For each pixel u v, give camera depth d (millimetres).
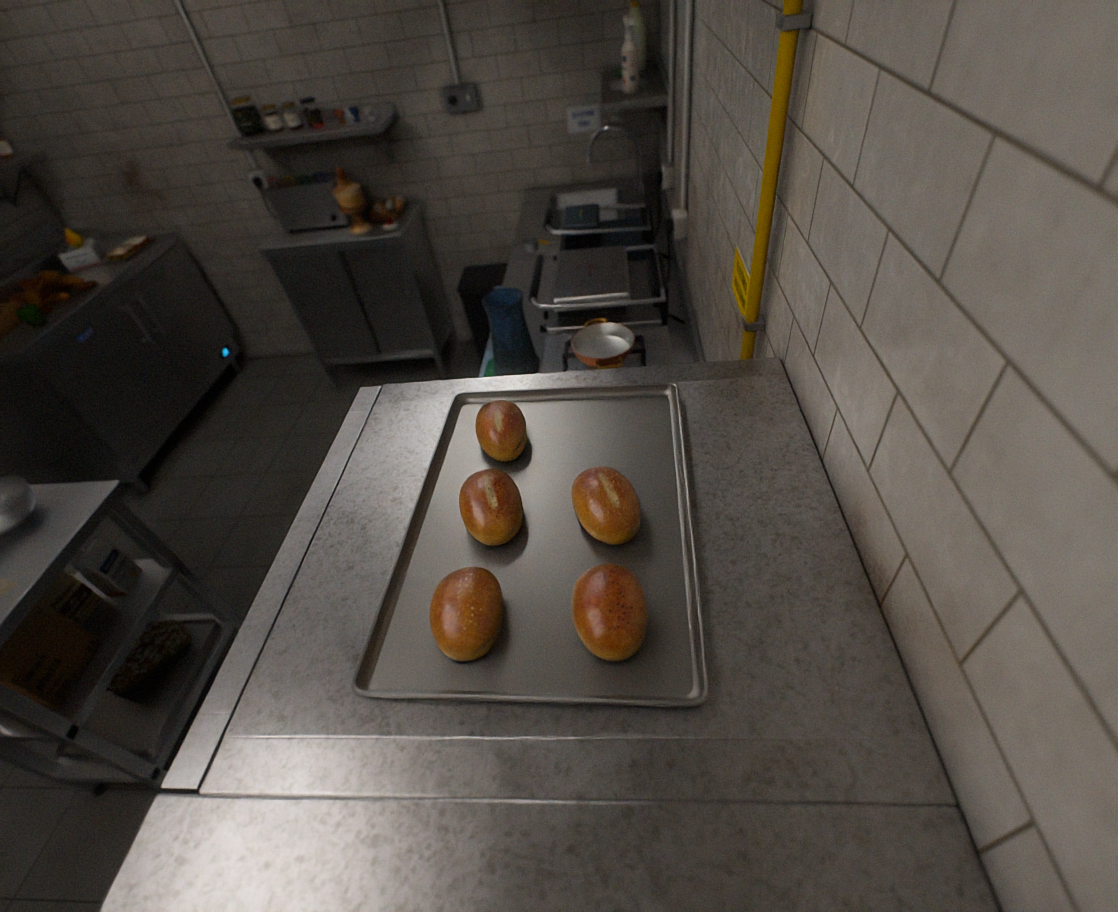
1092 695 292
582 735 483
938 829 408
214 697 551
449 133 2820
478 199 3041
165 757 1766
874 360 526
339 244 2785
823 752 452
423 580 615
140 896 435
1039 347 317
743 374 814
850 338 579
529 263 2350
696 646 522
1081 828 304
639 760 464
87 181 3059
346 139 2859
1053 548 314
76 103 2794
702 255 1567
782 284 811
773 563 583
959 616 409
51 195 3121
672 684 503
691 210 1748
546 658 534
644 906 396
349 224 2923
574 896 404
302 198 2803
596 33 2512
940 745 444
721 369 828
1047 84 302
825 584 559
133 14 2532
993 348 356
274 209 2848
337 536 678
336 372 3594
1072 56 284
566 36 2524
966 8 366
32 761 1667
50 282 2630
